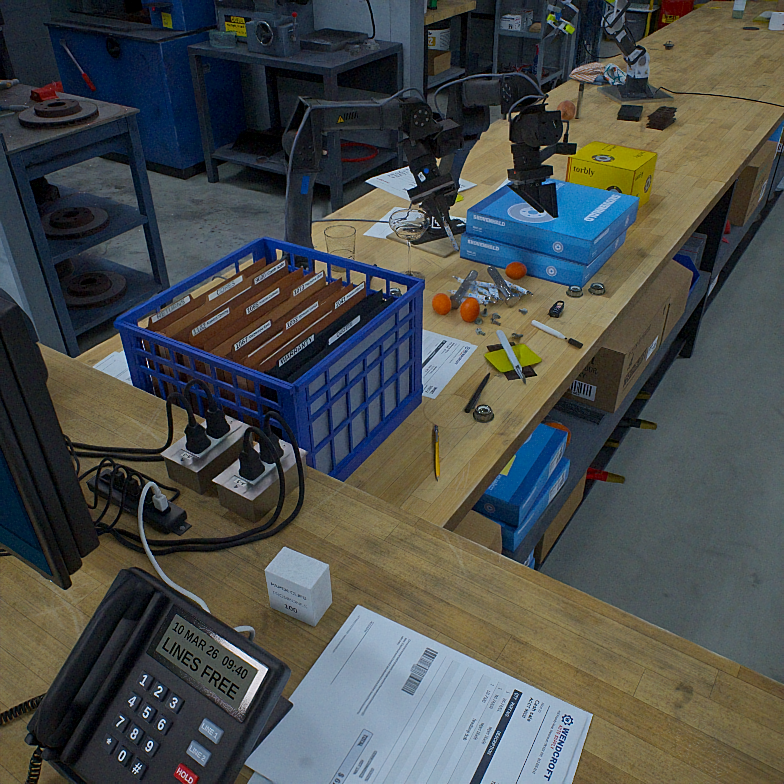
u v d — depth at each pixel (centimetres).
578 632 86.9
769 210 401.5
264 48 402.1
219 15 425.7
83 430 118.2
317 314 130.7
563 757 74.8
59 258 281.1
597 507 236.9
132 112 286.4
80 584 93.6
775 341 312.8
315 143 152.5
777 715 78.4
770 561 218.4
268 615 89.4
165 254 387.4
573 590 91.8
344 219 220.2
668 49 389.7
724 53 382.1
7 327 68.2
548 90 607.7
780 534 226.7
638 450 258.6
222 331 124.3
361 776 73.5
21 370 70.8
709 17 457.6
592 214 189.2
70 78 480.6
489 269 182.3
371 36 433.5
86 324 300.7
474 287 182.4
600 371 208.6
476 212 191.5
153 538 99.6
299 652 85.3
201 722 69.5
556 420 211.4
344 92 462.5
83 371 131.5
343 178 420.9
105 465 111.0
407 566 95.2
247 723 68.0
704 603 206.8
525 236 186.6
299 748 75.8
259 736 76.2
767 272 362.0
